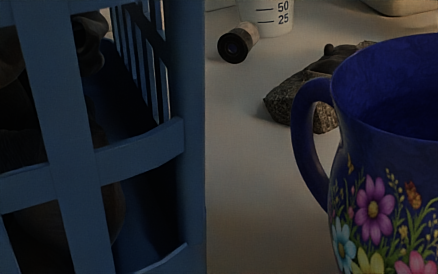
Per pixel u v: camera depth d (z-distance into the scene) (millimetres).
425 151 170
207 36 591
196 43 193
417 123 268
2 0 152
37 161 279
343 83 223
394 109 257
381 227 195
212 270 303
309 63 522
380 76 242
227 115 446
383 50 239
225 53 525
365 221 200
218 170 382
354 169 202
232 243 320
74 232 205
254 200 352
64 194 194
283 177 371
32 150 288
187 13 185
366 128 180
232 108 455
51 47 164
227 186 366
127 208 345
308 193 356
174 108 209
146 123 373
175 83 202
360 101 237
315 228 327
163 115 313
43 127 177
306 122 276
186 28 188
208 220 338
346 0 668
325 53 465
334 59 422
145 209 343
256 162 388
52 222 250
